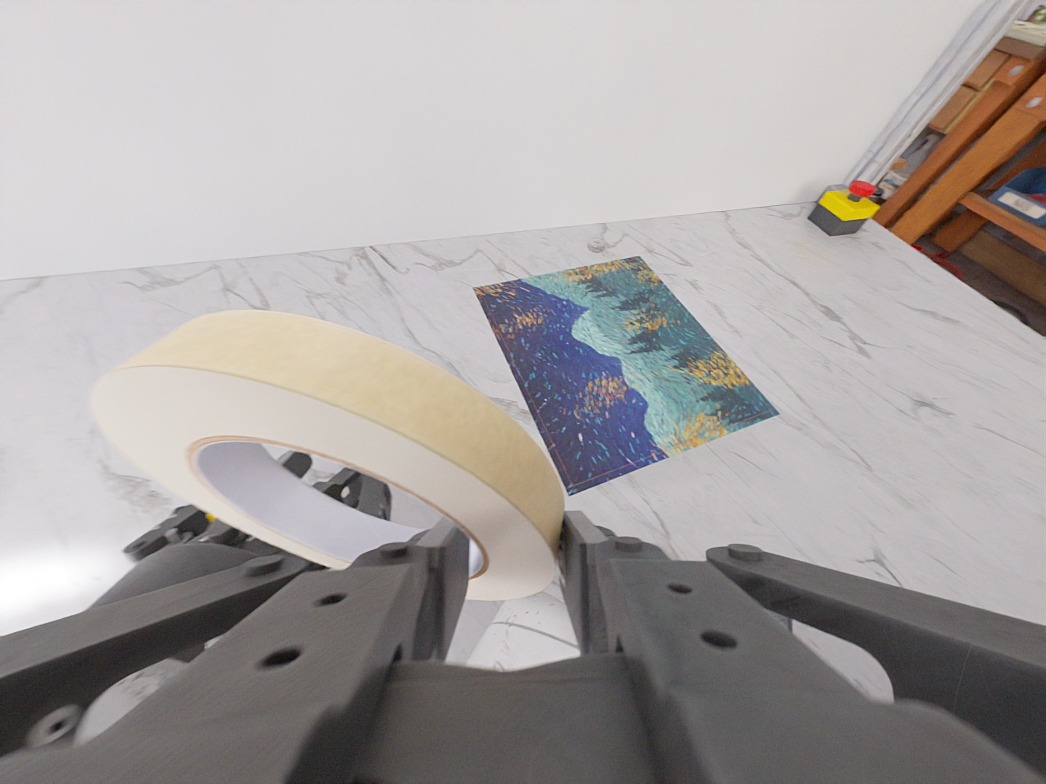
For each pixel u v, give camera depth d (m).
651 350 0.485
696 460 0.398
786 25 0.485
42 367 0.395
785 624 0.052
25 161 0.380
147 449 0.084
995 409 0.478
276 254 0.530
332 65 0.388
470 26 0.394
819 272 0.624
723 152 0.612
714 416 0.432
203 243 0.491
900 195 2.105
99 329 0.430
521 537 0.077
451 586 0.075
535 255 0.584
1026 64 1.595
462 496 0.068
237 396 0.058
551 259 0.582
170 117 0.384
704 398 0.446
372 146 0.457
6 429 0.354
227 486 0.100
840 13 0.493
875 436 0.436
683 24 0.450
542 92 0.464
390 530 0.134
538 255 0.585
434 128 0.461
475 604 0.303
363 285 0.511
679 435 0.413
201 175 0.431
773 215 0.725
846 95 0.595
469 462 0.062
